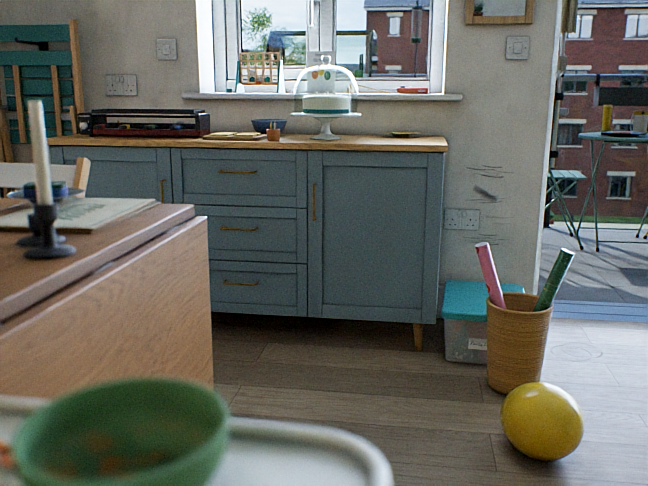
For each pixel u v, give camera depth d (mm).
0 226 1069
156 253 1081
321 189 2315
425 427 1902
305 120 2704
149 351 1068
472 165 2646
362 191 2302
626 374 2264
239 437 482
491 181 2649
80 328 844
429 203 2269
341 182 2306
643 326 2726
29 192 1257
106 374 921
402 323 2748
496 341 2079
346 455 459
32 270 843
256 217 2384
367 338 2581
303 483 426
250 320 2776
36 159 886
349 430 1884
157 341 1100
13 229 1073
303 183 2320
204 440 415
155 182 2411
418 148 2218
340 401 2058
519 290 2545
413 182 2267
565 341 2559
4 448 451
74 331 829
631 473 1678
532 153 2599
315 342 2537
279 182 2339
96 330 887
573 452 1774
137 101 2794
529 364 2057
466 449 1787
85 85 2811
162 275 1110
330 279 2399
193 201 2399
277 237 2390
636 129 4092
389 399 2073
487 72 2552
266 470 440
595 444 1815
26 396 731
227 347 2484
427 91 2677
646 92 4221
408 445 1806
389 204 2299
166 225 1187
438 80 2781
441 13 2715
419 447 1796
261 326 2706
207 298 1356
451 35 2539
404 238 2320
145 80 2766
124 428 431
